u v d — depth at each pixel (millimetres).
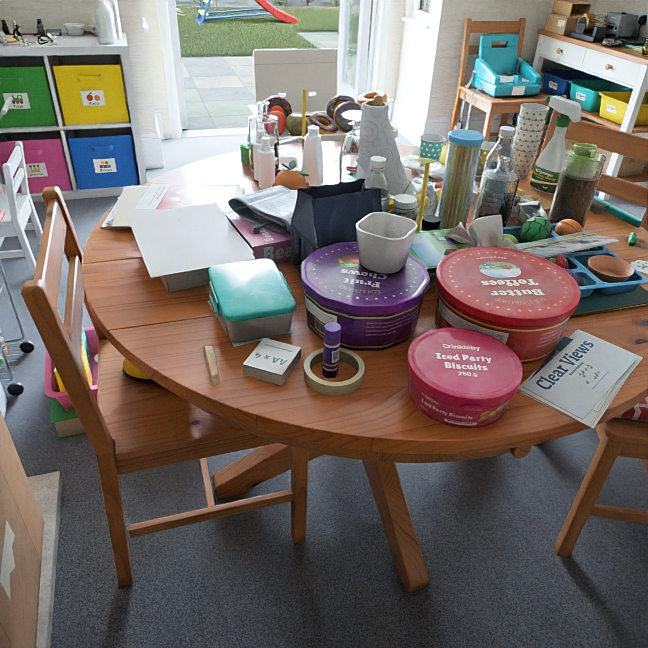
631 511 1394
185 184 1477
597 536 1555
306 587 1406
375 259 938
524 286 933
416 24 3881
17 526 1243
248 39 7228
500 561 1483
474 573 1453
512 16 3776
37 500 1533
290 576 1428
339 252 1011
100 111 3021
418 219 1168
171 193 1384
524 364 926
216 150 3936
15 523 1232
